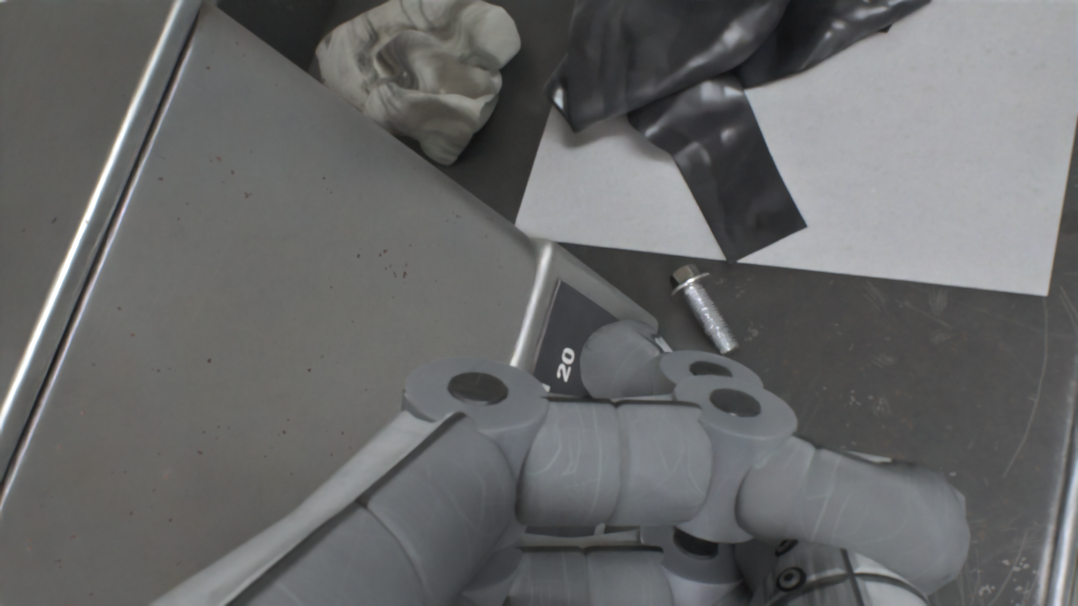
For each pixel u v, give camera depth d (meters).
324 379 0.208
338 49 0.563
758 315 0.380
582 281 0.318
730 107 0.405
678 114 0.408
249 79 0.176
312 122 0.193
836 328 0.358
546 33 0.526
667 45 0.402
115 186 0.153
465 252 0.251
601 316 0.332
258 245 0.184
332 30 0.672
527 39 0.534
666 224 0.424
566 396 0.094
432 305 0.241
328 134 0.197
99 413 0.158
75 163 0.159
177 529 0.177
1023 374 0.312
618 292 0.349
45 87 0.182
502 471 0.078
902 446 0.327
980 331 0.325
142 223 0.160
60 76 0.179
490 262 0.263
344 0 0.677
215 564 0.058
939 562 0.080
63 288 0.148
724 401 0.093
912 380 0.333
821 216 0.378
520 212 0.485
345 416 0.216
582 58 0.423
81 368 0.154
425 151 0.514
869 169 0.373
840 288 0.363
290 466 0.202
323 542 0.058
